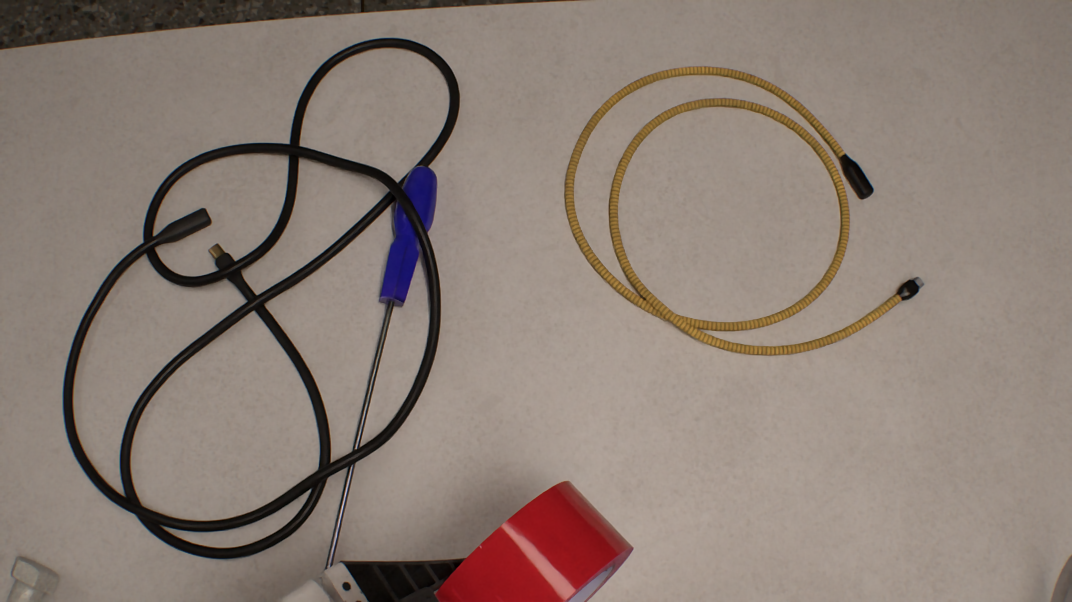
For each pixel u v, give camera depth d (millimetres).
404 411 776
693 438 788
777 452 787
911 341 820
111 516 747
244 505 755
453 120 855
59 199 826
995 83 903
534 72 881
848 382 807
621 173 848
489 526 760
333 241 825
